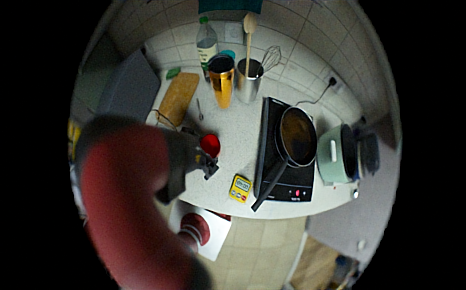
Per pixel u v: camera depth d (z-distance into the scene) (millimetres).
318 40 198
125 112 235
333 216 617
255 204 233
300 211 345
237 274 866
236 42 339
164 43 322
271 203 355
